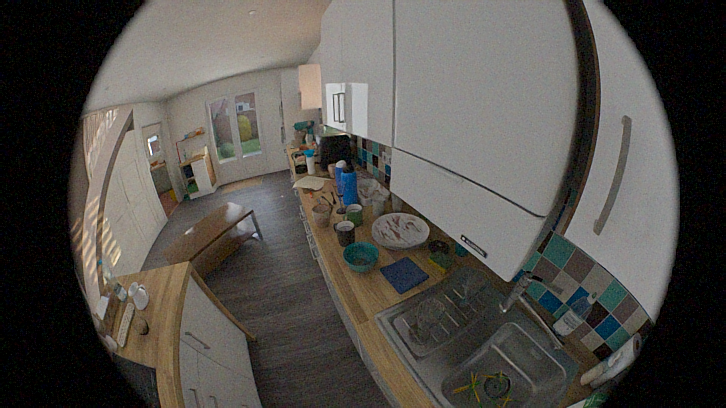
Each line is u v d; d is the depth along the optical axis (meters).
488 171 0.288
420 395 0.304
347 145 1.639
